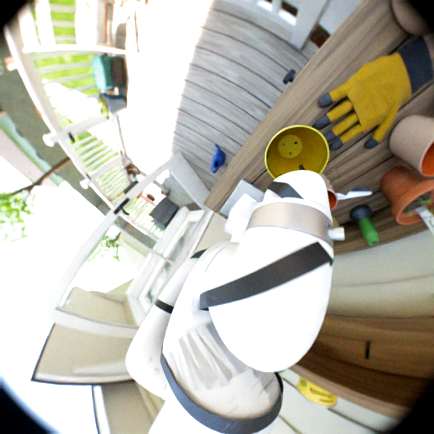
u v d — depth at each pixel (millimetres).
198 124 898
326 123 104
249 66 411
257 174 252
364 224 145
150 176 917
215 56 398
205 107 747
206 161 1232
